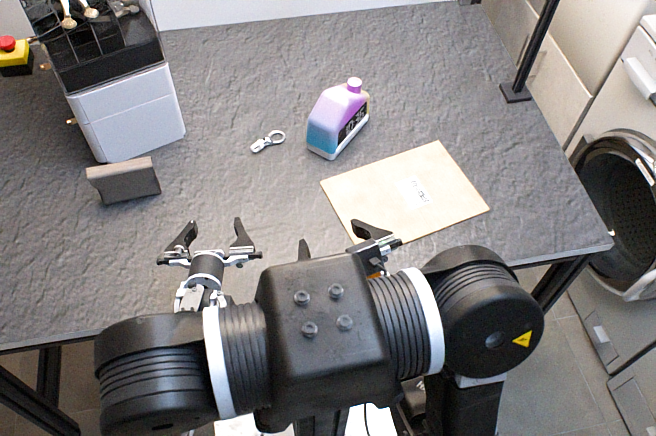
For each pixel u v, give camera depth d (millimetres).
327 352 461
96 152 1189
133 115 1162
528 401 1677
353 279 498
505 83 1379
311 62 1428
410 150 1266
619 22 1431
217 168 1235
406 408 671
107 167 1102
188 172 1228
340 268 504
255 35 1482
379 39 1481
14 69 1367
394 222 1159
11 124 1297
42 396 1448
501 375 557
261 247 1126
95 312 1044
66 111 1322
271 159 1252
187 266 948
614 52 1469
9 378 1226
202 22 1488
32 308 1047
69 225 1148
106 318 1038
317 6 1513
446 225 1157
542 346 1773
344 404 535
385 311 502
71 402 1656
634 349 1567
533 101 1363
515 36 1939
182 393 468
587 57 1578
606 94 1509
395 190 1204
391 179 1220
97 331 1036
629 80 1415
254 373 481
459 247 560
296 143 1278
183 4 1434
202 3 1442
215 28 1495
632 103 1418
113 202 1176
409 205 1183
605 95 1514
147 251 1117
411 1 1556
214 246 1126
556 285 1298
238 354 482
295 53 1446
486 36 1494
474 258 541
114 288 1072
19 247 1118
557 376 1720
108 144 1185
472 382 553
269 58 1434
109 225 1150
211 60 1427
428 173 1231
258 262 1108
